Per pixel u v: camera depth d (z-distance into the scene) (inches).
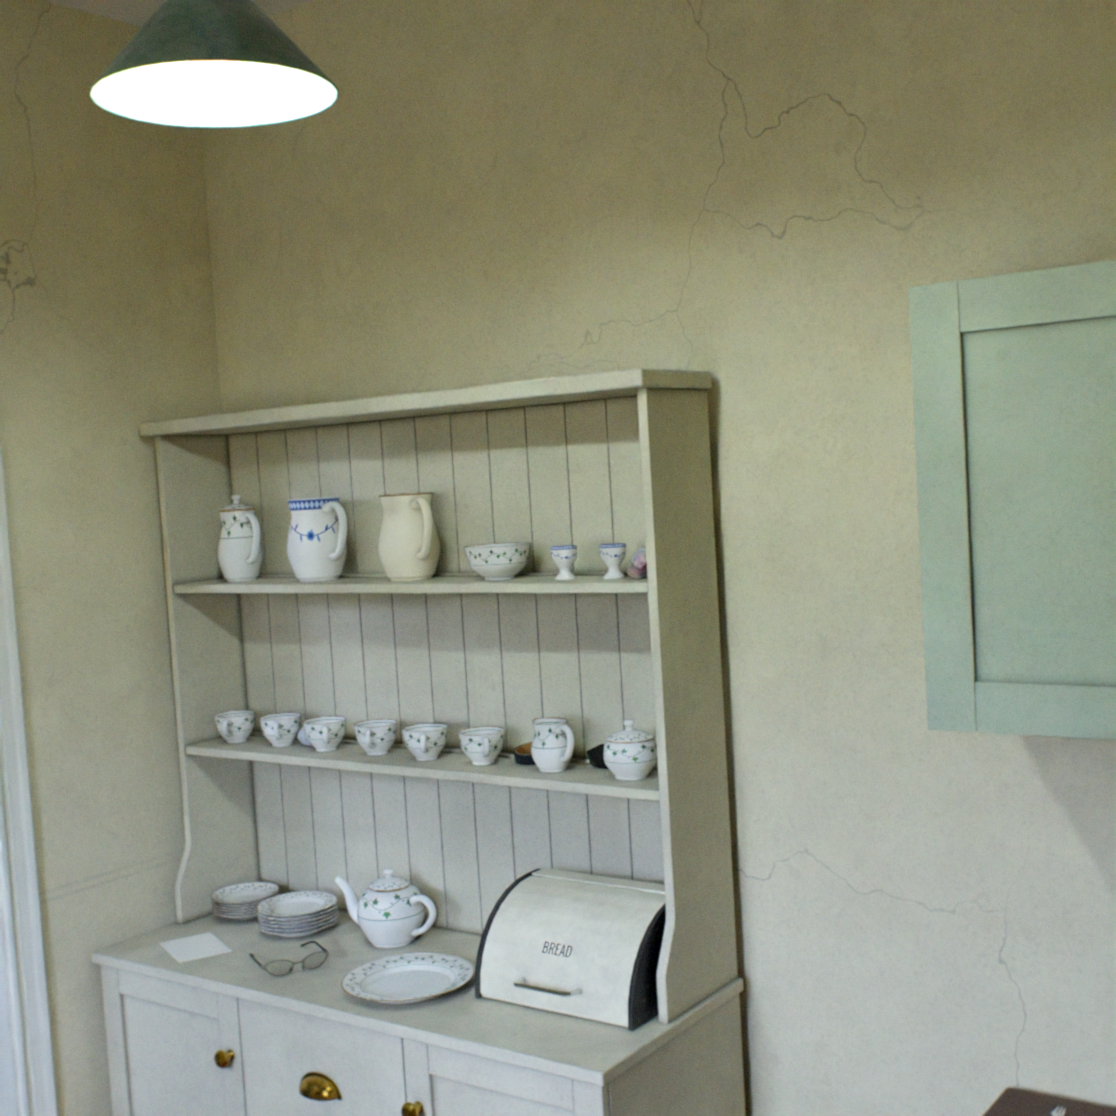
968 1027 91.54
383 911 109.68
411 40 111.12
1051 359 73.62
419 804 115.05
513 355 108.00
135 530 119.58
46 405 112.78
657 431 91.96
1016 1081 90.00
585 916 96.55
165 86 63.77
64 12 114.52
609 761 96.83
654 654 92.22
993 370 75.41
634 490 100.61
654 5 98.43
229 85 60.40
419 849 115.47
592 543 103.08
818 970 97.45
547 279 105.59
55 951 112.86
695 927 95.15
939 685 78.29
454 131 109.44
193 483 121.45
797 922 98.08
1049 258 84.51
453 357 111.39
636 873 103.31
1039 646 75.25
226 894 122.01
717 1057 97.28
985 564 76.55
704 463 96.84
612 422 101.20
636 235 100.84
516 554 101.57
